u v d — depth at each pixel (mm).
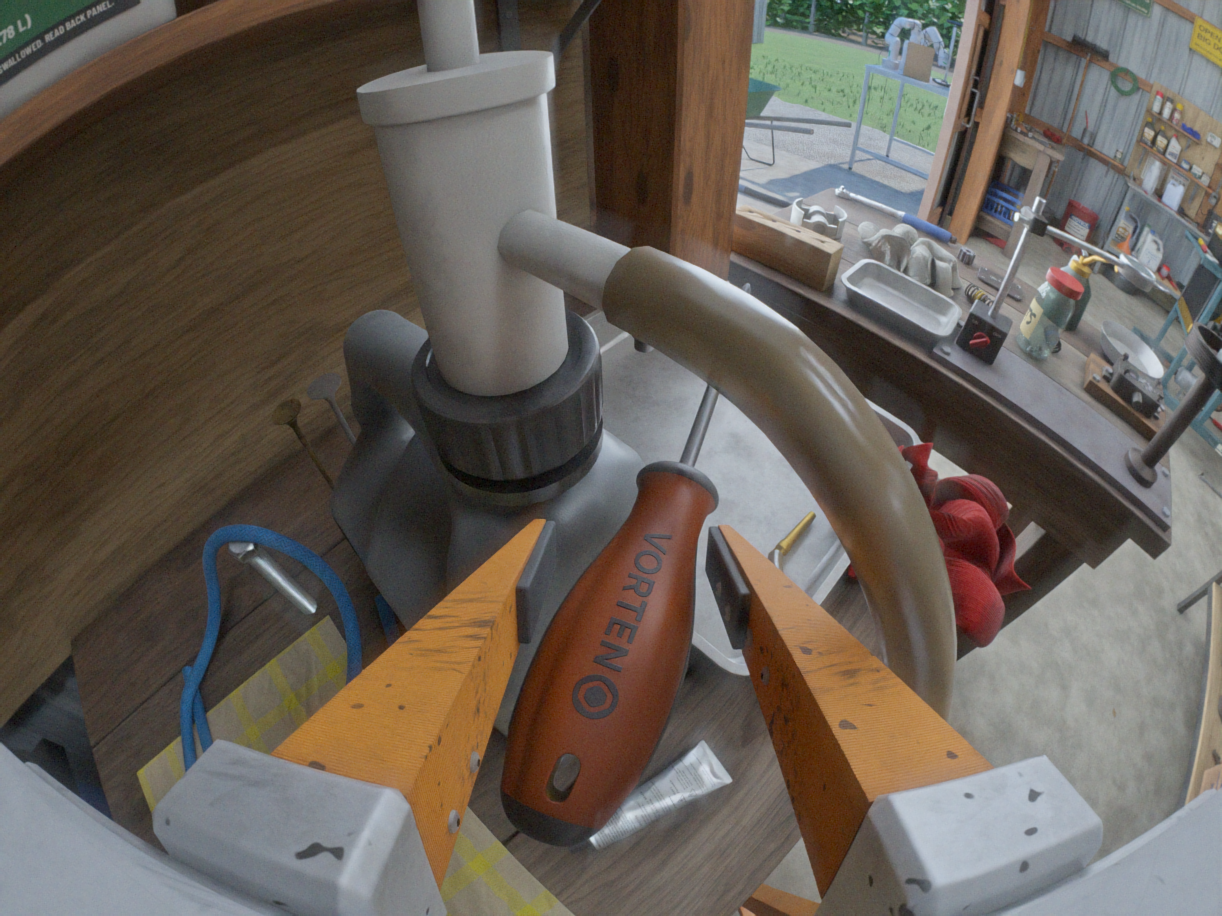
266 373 430
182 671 329
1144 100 1765
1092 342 632
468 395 107
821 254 628
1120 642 1073
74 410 280
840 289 673
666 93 454
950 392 569
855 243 772
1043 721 982
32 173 161
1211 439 1380
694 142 505
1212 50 959
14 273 186
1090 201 2696
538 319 97
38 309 217
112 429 320
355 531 257
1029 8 1391
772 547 418
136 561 391
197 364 366
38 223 186
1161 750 811
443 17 56
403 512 200
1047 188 2893
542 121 72
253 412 439
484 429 103
